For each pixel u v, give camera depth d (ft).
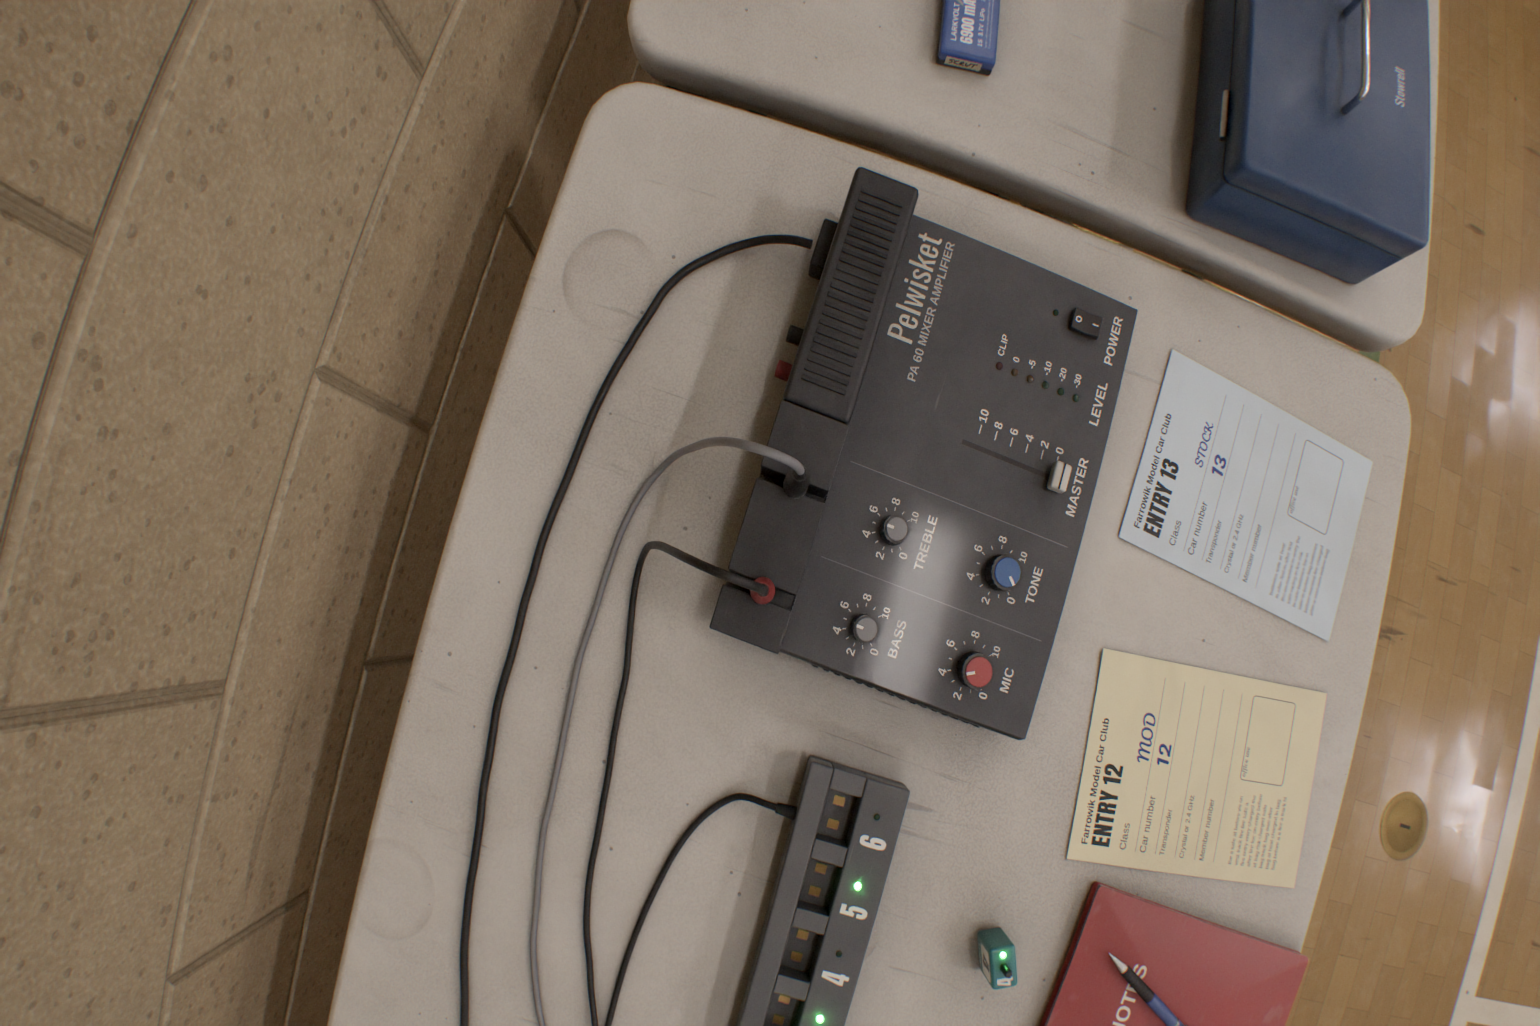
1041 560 1.773
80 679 1.253
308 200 1.580
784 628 1.639
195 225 1.275
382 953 1.819
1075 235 1.999
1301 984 4.216
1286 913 1.874
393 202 1.916
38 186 0.930
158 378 1.292
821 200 1.989
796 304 1.966
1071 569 1.773
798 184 1.991
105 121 1.010
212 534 1.565
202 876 1.767
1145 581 1.933
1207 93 1.961
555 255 1.963
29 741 1.148
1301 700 1.913
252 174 1.382
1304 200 1.752
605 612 1.898
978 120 2.018
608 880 1.849
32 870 1.191
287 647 1.978
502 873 1.844
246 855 1.967
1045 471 1.789
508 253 2.734
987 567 1.750
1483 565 4.446
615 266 1.964
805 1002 1.750
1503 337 4.577
